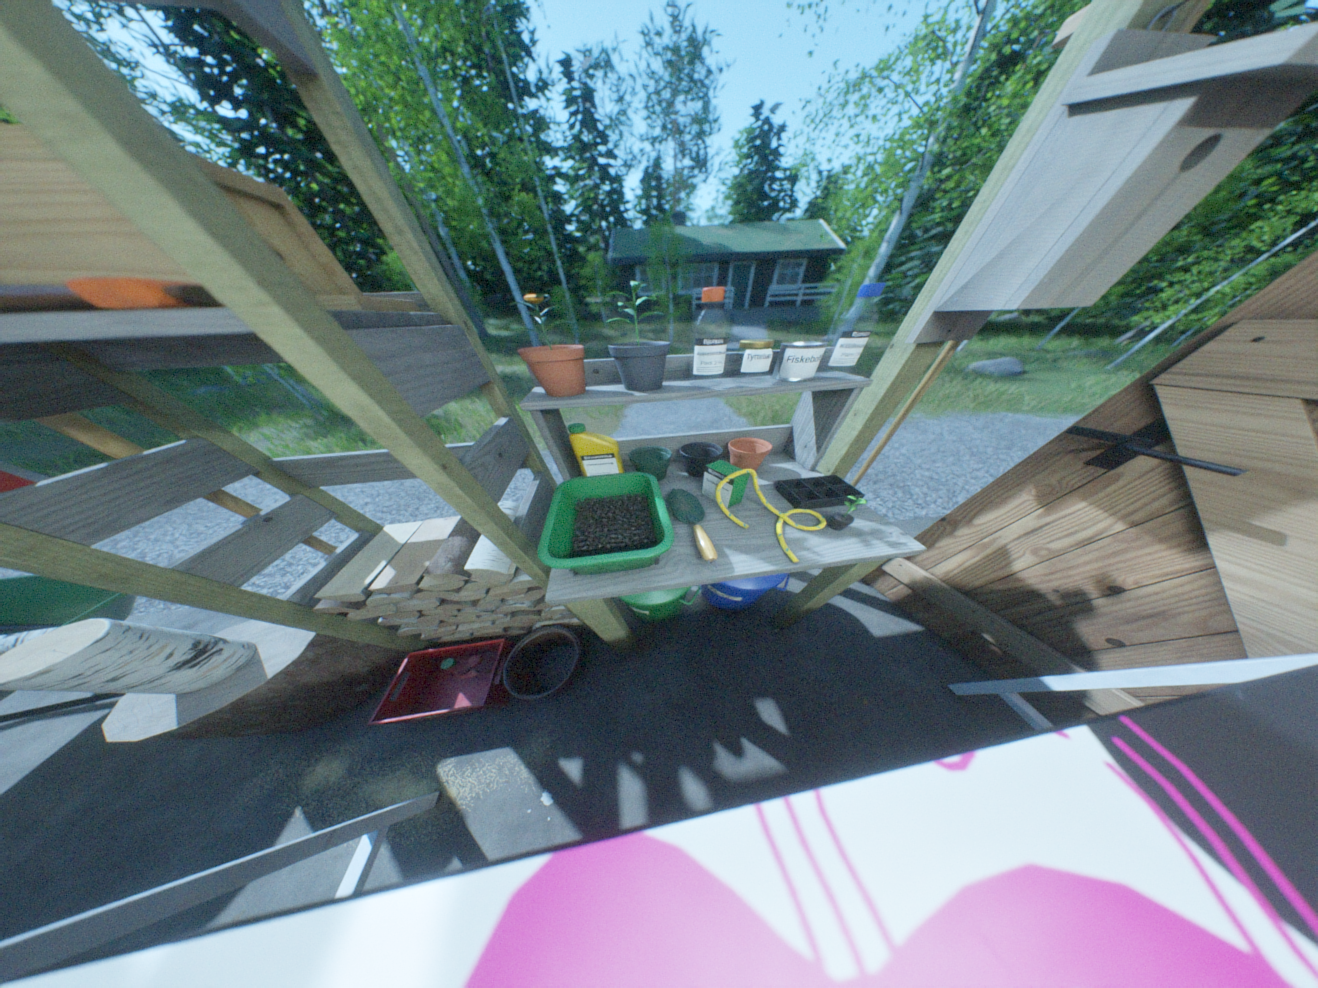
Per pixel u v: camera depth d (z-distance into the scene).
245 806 0.722
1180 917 0.171
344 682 0.838
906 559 1.026
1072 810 0.208
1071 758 0.232
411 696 0.885
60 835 0.690
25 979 0.167
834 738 0.797
